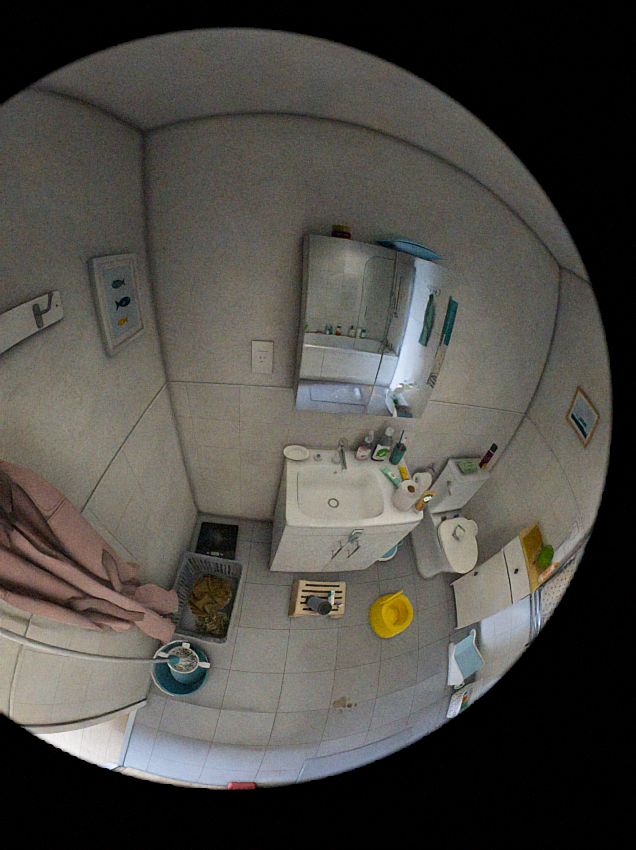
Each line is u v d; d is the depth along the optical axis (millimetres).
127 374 787
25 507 291
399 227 552
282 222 655
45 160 193
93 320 571
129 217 601
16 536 235
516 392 725
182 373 1091
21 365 357
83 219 413
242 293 839
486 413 873
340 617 1049
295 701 574
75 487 538
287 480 1070
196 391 1136
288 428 1178
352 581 1253
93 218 447
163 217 687
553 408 450
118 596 444
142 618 539
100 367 635
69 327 485
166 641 701
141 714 444
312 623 1053
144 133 436
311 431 1167
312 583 1179
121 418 770
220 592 1199
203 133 449
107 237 533
